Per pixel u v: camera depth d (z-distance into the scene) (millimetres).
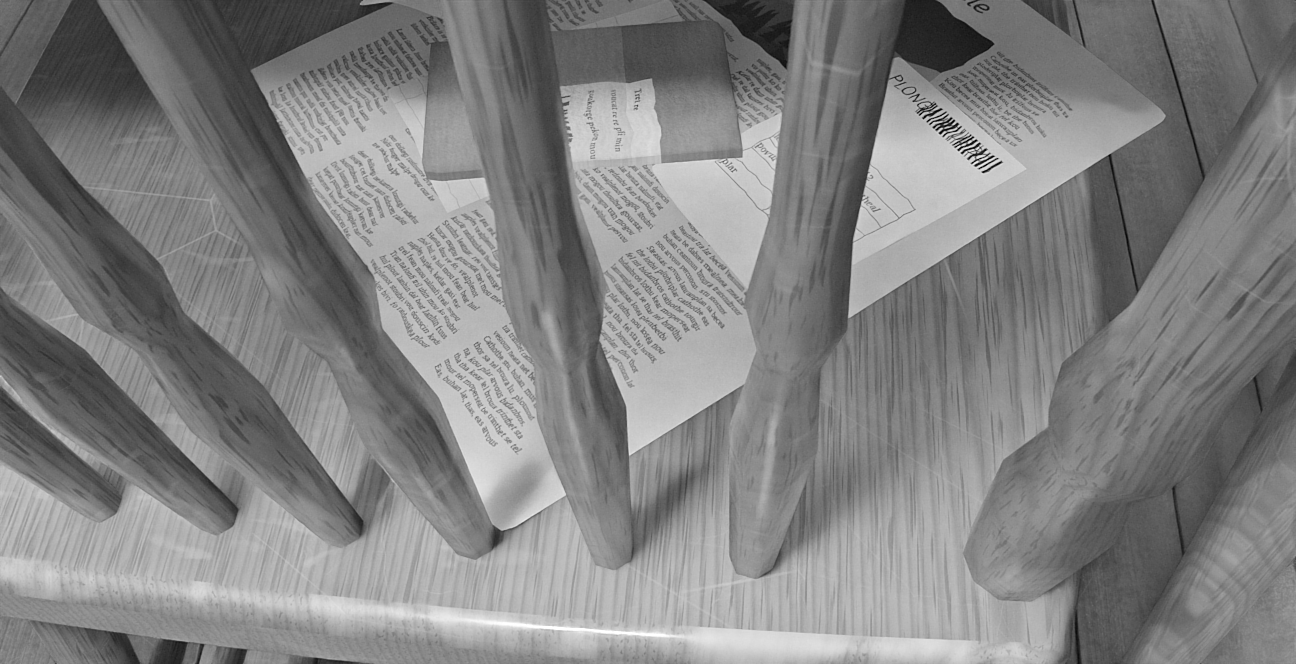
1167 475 240
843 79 146
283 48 475
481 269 403
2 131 169
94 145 448
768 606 331
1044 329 382
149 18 139
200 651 815
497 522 349
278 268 193
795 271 187
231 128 161
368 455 364
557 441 250
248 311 397
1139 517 846
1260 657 778
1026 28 465
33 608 354
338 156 436
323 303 203
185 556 345
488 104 153
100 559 345
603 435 250
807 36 143
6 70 1185
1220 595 557
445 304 395
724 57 453
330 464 362
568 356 213
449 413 371
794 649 327
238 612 341
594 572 339
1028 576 303
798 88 153
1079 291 390
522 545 345
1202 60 1123
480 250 408
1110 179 1035
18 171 176
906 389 371
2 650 813
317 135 443
